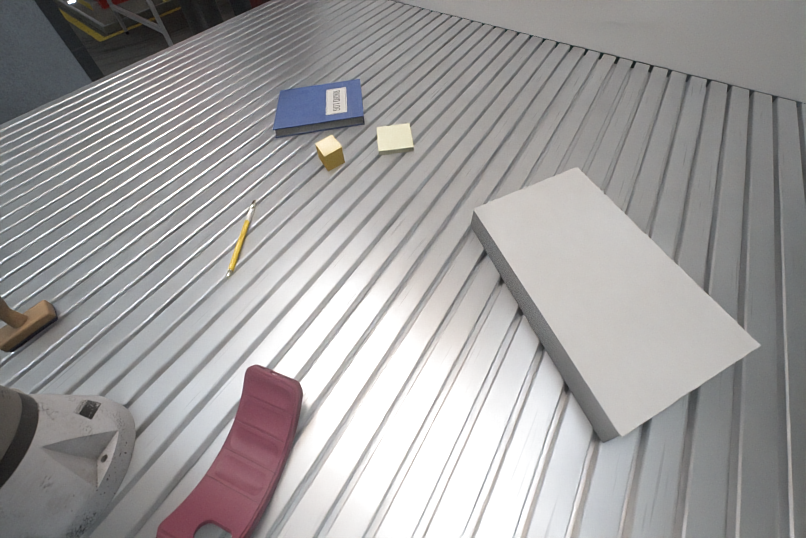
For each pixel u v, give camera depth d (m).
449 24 0.862
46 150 0.624
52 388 0.349
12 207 0.529
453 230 0.446
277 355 0.358
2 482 0.223
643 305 0.331
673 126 0.554
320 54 0.800
